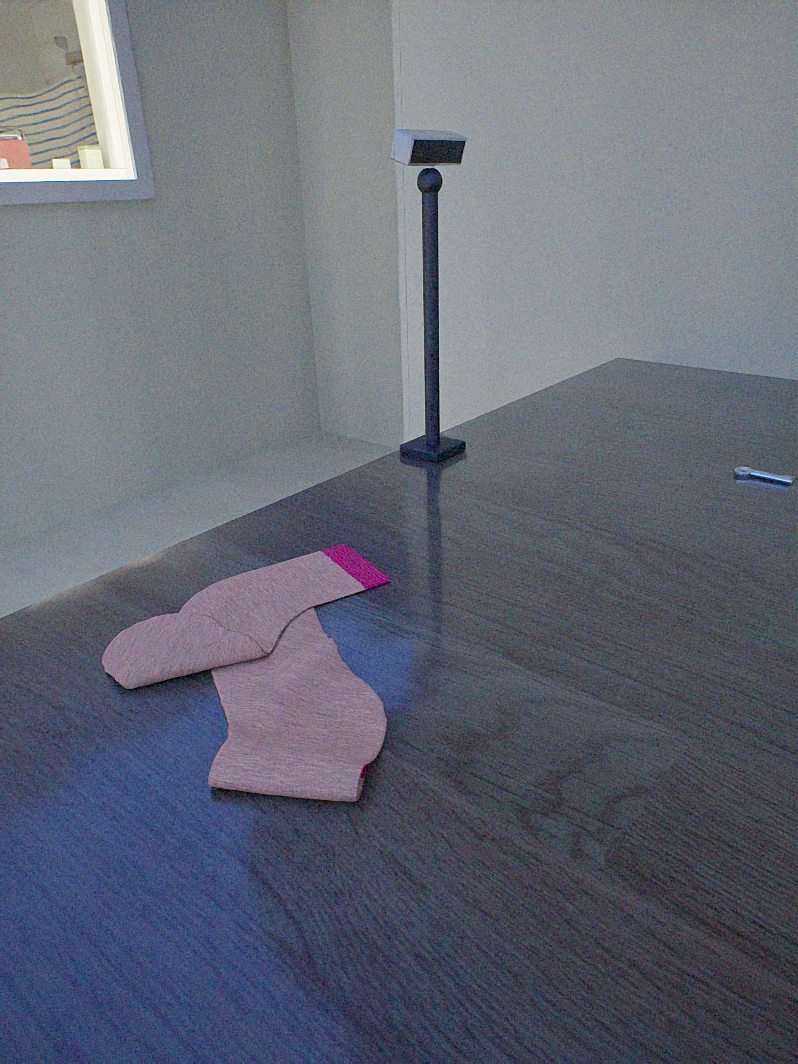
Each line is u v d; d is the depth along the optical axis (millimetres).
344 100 3173
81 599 610
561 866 361
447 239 1592
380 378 3610
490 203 1498
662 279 1335
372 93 3072
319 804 401
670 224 1293
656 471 834
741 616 558
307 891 352
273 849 375
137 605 598
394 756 433
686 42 1181
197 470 3454
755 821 382
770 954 317
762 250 1216
